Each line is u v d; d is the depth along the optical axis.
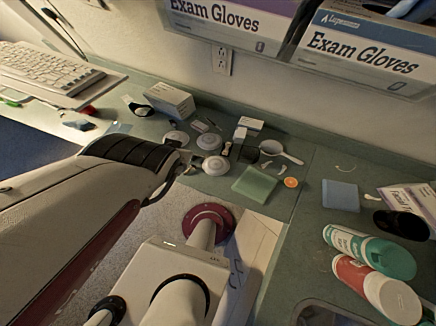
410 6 0.161
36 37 0.613
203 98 0.575
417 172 0.537
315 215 0.471
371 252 0.304
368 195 0.511
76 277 0.051
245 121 0.540
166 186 0.127
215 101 0.565
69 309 0.898
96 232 0.061
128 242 1.074
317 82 0.352
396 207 0.482
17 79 0.320
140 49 0.460
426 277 0.420
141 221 1.140
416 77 0.194
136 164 0.111
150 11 0.332
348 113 0.407
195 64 0.437
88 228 0.059
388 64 0.191
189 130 0.576
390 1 0.193
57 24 0.488
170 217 1.169
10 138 1.351
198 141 0.535
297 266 0.406
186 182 0.484
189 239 0.664
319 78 0.340
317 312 0.469
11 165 1.246
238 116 0.611
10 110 0.550
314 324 0.456
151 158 0.116
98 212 0.064
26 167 1.249
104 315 0.296
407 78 0.199
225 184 0.492
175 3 0.213
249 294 0.458
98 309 0.309
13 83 0.330
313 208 0.481
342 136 0.503
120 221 0.072
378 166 0.574
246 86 0.448
